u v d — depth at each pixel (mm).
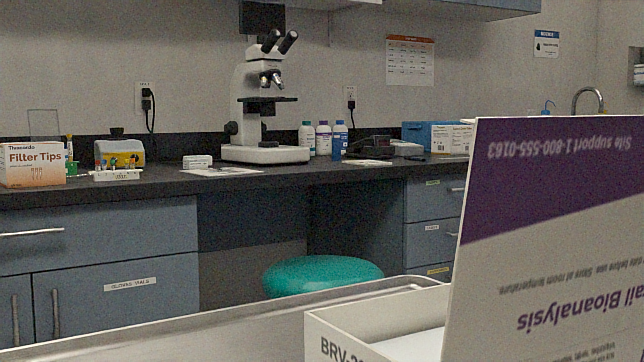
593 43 3408
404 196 1974
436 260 2057
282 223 2402
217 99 2264
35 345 526
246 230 2322
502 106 3069
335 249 2337
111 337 560
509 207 330
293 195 2417
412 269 2003
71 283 1441
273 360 526
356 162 1943
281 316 639
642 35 3204
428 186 2007
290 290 1624
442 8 2546
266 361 524
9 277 1369
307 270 1716
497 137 311
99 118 2048
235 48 2283
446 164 2007
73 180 1557
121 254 1496
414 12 2642
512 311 355
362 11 2570
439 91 2837
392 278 731
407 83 2730
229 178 1603
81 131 2022
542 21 3169
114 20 2045
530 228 343
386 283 727
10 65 1894
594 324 403
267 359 528
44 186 1431
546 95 3238
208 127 2255
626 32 3276
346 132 2431
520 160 324
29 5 1907
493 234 329
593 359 413
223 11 2245
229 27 2263
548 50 3210
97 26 2018
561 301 377
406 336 510
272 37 1867
